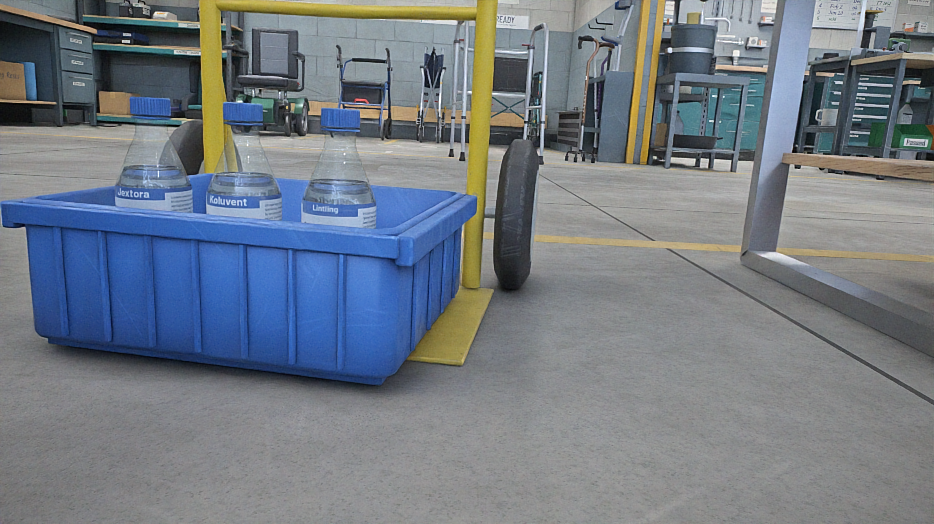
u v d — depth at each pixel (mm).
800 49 1087
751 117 6548
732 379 616
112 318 558
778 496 418
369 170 2749
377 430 474
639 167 4247
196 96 6800
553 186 2516
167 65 6896
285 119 5819
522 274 845
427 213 605
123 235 539
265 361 540
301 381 553
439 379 574
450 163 3525
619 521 381
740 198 2476
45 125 5286
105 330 557
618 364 637
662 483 425
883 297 857
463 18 791
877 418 547
